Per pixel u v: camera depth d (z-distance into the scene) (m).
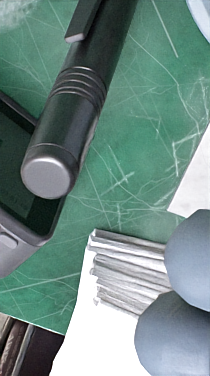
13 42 0.354
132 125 0.368
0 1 0.344
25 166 0.233
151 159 0.377
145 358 0.129
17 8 0.344
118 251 0.395
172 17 0.335
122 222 0.401
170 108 0.360
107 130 0.372
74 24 0.278
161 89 0.355
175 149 0.371
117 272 0.385
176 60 0.346
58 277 0.429
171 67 0.348
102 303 0.368
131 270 0.389
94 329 0.377
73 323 0.401
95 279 0.381
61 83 0.260
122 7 0.299
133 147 0.375
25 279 0.434
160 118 0.363
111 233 0.404
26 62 0.358
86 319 0.375
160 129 0.367
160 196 0.388
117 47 0.283
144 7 0.334
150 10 0.335
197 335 0.125
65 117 0.243
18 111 0.368
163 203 0.390
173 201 0.385
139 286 0.382
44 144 0.234
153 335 0.128
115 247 0.395
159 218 0.396
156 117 0.363
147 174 0.382
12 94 0.369
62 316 0.445
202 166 0.371
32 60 0.357
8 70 0.362
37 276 0.431
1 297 0.445
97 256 0.391
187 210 0.386
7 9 0.345
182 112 0.360
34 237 0.332
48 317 0.448
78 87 0.255
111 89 0.359
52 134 0.237
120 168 0.383
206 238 0.115
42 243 0.337
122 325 0.372
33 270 0.429
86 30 0.273
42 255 0.422
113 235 0.404
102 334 0.378
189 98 0.355
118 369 0.390
